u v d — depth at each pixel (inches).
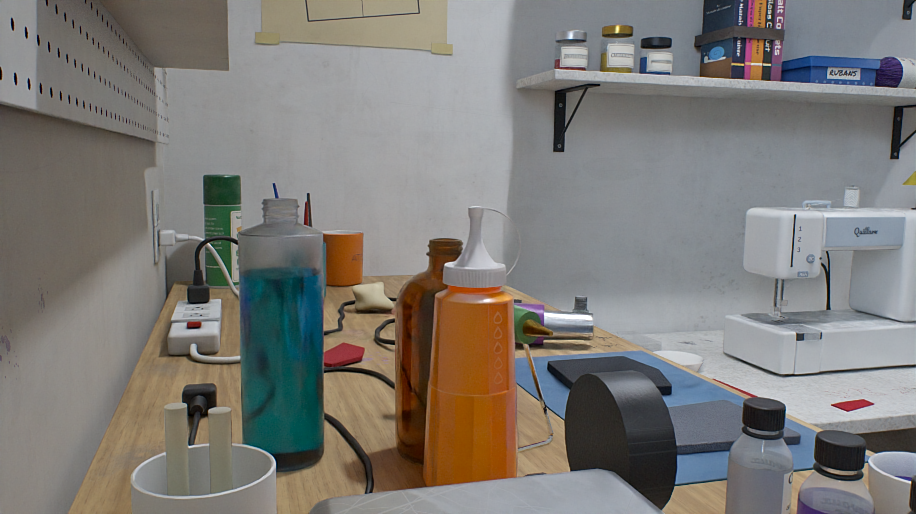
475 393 18.90
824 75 63.41
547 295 65.26
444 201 61.60
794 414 46.20
